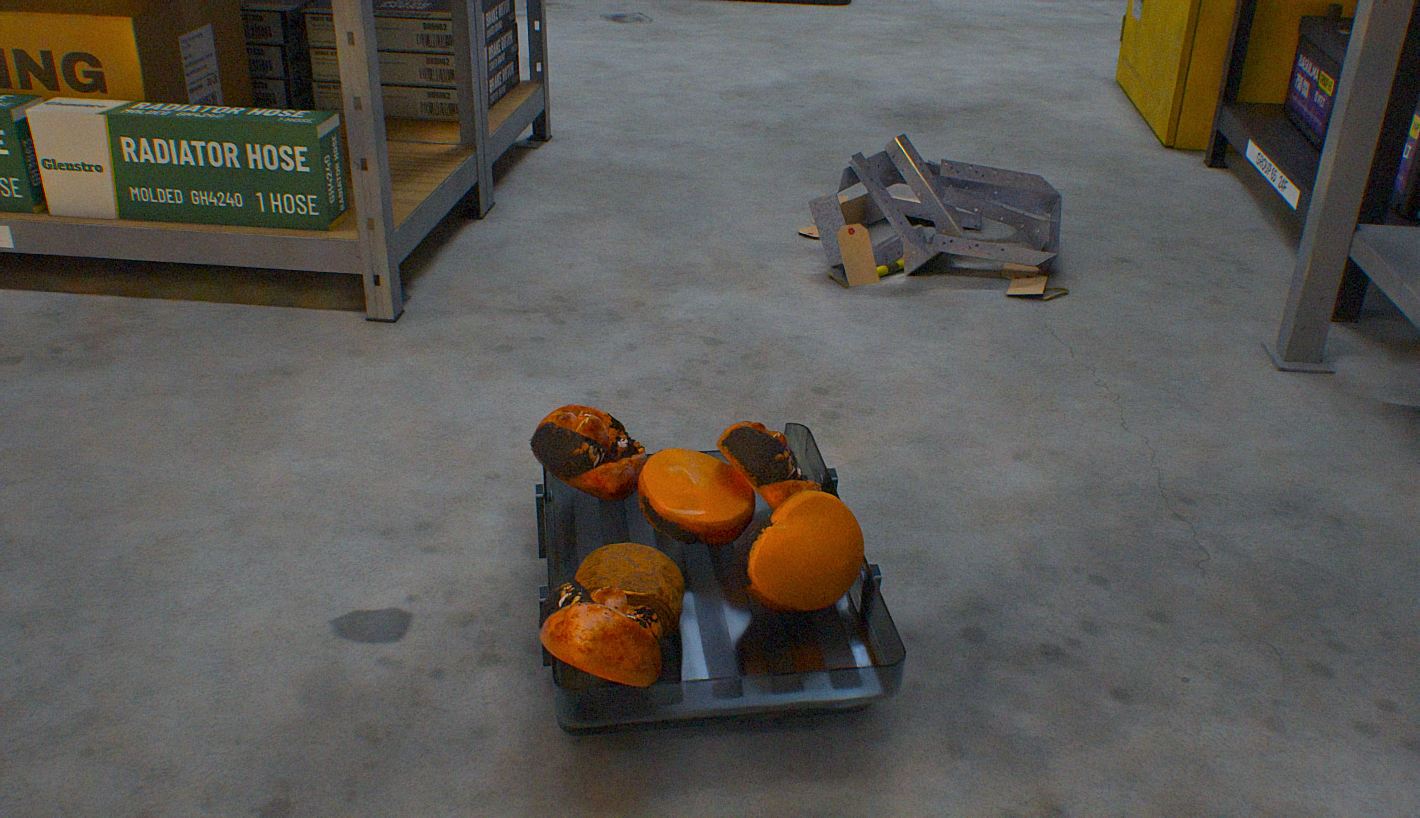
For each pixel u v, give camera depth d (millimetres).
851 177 1881
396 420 1444
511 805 927
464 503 1291
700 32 3449
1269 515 1315
